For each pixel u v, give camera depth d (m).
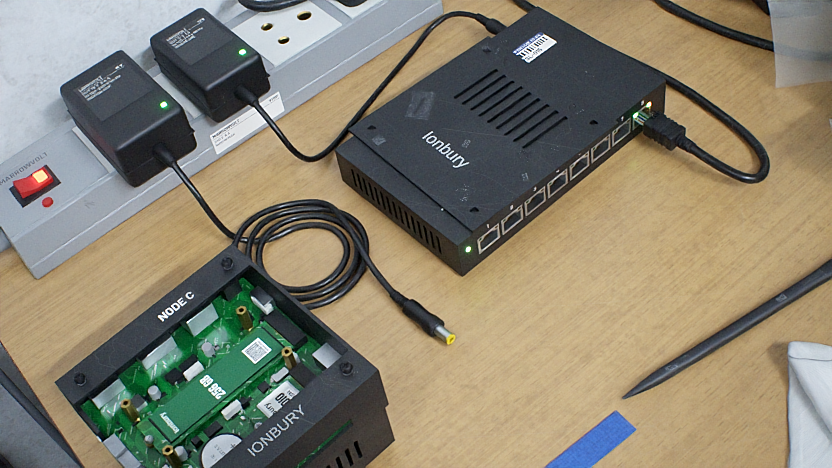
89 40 0.650
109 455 0.524
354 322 0.554
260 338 0.498
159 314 0.492
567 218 0.577
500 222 0.556
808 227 0.550
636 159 0.597
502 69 0.614
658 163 0.592
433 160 0.577
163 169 0.590
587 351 0.523
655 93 0.593
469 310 0.549
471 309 0.549
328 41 0.647
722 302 0.529
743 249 0.547
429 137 0.588
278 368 0.491
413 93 0.612
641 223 0.568
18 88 0.636
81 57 0.653
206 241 0.604
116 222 0.618
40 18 0.619
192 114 0.619
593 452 0.487
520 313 0.543
